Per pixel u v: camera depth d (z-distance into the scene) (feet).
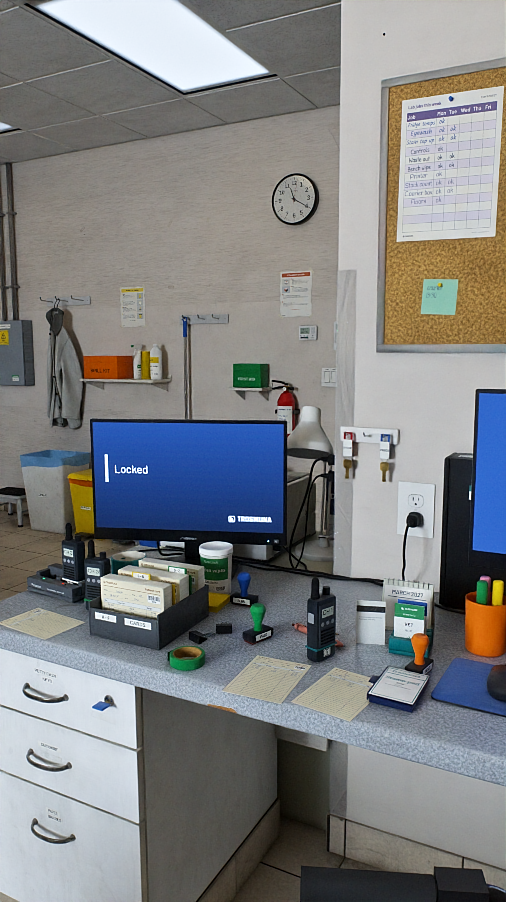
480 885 1.942
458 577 4.887
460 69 4.685
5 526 17.264
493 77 4.611
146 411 16.276
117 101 12.943
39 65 11.261
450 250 4.886
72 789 4.563
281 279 14.240
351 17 5.035
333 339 13.887
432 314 5.002
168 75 11.825
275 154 13.956
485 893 1.914
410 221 4.983
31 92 12.450
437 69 4.806
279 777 6.434
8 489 17.962
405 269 5.051
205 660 4.131
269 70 11.635
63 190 16.593
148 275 15.762
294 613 4.866
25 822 4.833
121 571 4.681
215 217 14.774
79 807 4.555
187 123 14.238
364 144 5.112
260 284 14.482
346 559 5.609
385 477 5.270
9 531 16.784
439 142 4.823
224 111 13.525
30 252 17.329
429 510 5.221
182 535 5.678
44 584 5.208
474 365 4.949
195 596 4.630
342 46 5.093
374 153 5.086
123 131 14.740
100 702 4.264
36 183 16.957
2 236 17.704
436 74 4.762
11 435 18.458
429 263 4.966
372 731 3.394
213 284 15.005
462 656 4.168
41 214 17.007
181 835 4.764
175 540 5.693
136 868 4.383
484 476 4.320
